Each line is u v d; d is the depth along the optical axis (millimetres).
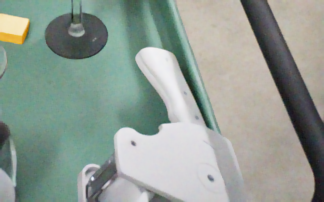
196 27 2079
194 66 942
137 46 1001
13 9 1037
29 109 935
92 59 986
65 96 948
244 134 1867
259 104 1924
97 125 923
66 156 895
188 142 805
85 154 897
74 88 956
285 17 2109
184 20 2094
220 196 776
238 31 2073
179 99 879
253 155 1831
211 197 768
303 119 719
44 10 1037
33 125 921
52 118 928
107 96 950
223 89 1950
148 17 1033
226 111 1908
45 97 947
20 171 882
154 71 898
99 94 951
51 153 897
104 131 917
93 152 899
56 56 988
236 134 1867
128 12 1038
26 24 1000
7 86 956
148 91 956
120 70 976
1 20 1004
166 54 917
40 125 921
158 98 949
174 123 813
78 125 922
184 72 961
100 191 792
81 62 982
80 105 940
